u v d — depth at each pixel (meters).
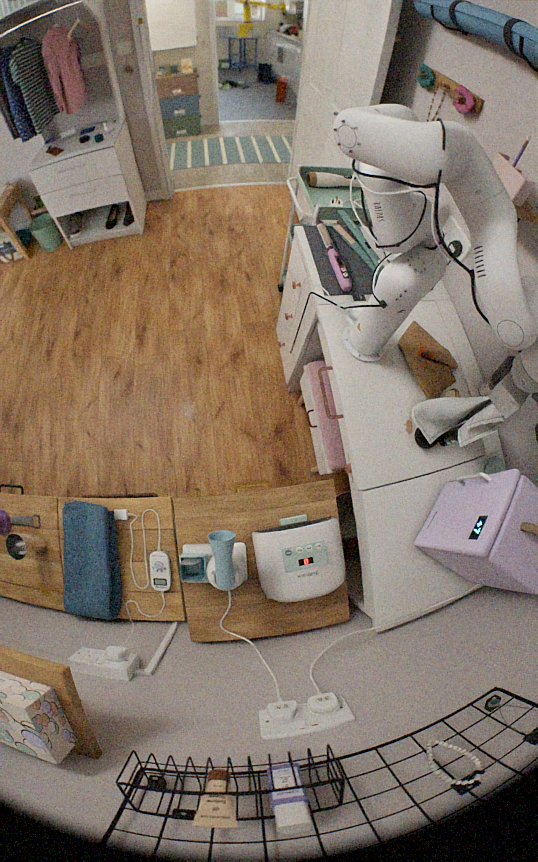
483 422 0.481
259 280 1.821
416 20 0.462
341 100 0.980
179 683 0.402
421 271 0.501
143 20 0.874
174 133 2.595
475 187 0.279
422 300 0.860
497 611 0.378
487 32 0.223
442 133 0.241
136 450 1.422
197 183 2.250
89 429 1.459
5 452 1.388
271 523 0.726
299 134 1.658
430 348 0.745
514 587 0.342
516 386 0.384
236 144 2.543
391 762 0.104
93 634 0.610
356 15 0.572
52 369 1.591
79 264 1.907
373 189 0.440
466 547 0.395
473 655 0.275
